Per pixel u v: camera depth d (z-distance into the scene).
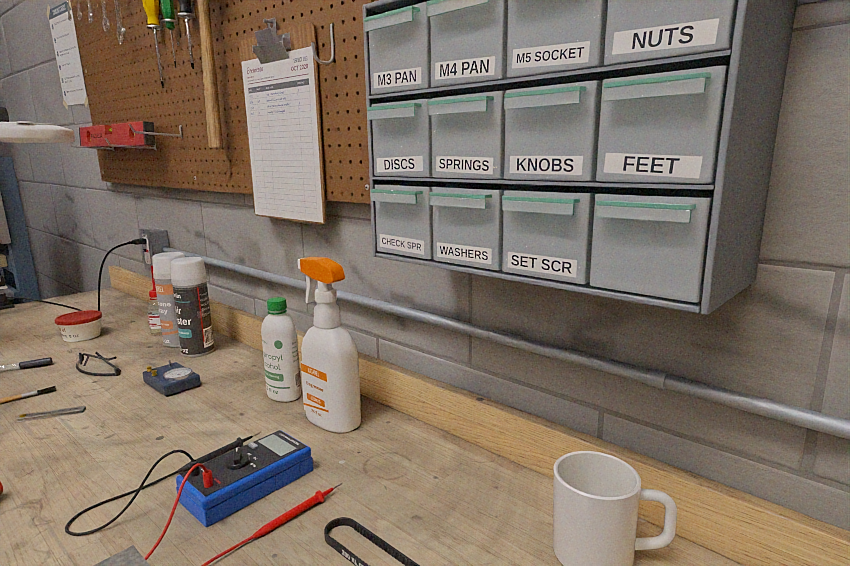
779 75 0.470
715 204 0.408
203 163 1.198
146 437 0.835
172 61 1.205
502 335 0.728
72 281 2.158
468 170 0.557
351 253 0.947
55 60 1.797
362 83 0.813
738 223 0.450
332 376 0.809
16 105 2.200
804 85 0.480
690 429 0.600
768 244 0.518
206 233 1.308
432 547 0.593
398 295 0.884
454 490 0.689
